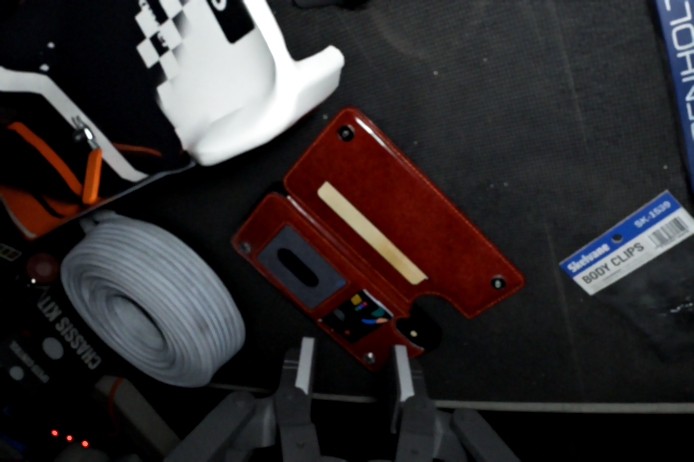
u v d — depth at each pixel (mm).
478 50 214
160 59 156
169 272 353
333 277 320
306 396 183
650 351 269
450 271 287
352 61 242
